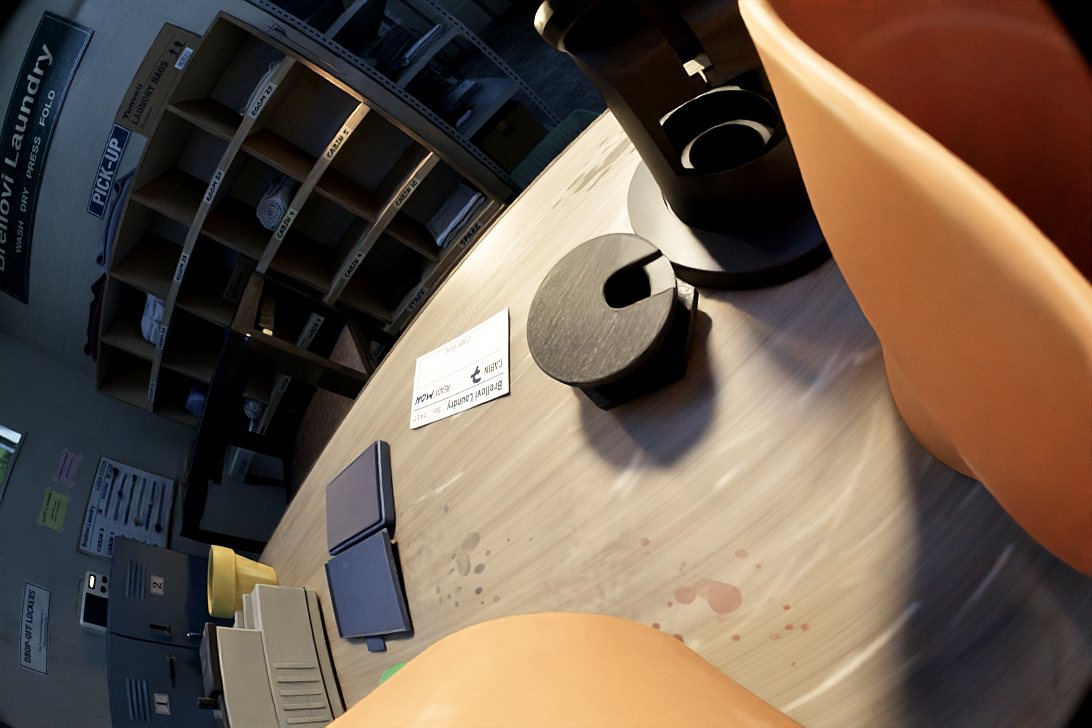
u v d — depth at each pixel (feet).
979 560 0.182
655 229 0.577
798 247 0.410
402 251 5.866
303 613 0.903
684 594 0.410
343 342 3.948
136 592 2.330
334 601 0.886
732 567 0.386
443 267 4.867
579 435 0.599
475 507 0.691
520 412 0.697
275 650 0.739
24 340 2.669
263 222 3.641
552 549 0.557
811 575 0.320
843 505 0.324
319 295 4.819
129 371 3.973
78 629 1.722
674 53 0.301
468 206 4.567
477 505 0.689
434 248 5.095
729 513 0.414
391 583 0.744
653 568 0.450
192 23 2.001
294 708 0.634
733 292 0.502
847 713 0.214
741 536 0.393
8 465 1.754
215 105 2.833
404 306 5.072
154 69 1.666
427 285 4.953
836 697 0.233
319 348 5.256
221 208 3.602
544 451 0.633
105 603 2.104
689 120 0.535
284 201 3.588
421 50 4.274
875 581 0.266
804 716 0.245
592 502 0.544
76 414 3.448
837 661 0.255
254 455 5.753
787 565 0.344
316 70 2.601
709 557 0.409
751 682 0.308
